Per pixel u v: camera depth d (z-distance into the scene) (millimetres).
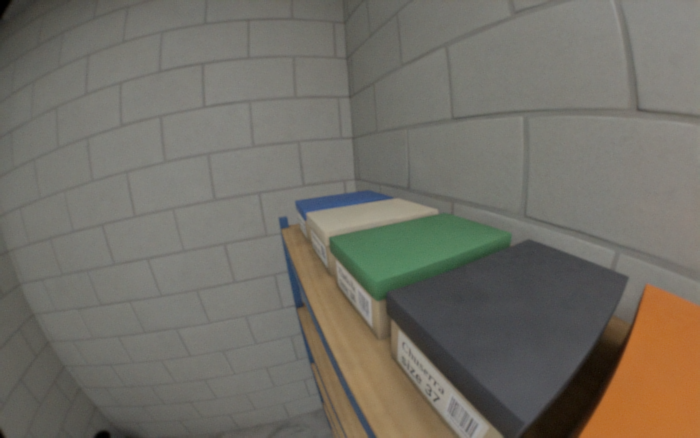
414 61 666
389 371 277
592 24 196
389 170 958
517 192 458
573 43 246
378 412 219
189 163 945
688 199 135
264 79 984
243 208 1104
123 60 650
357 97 1096
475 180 567
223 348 1219
